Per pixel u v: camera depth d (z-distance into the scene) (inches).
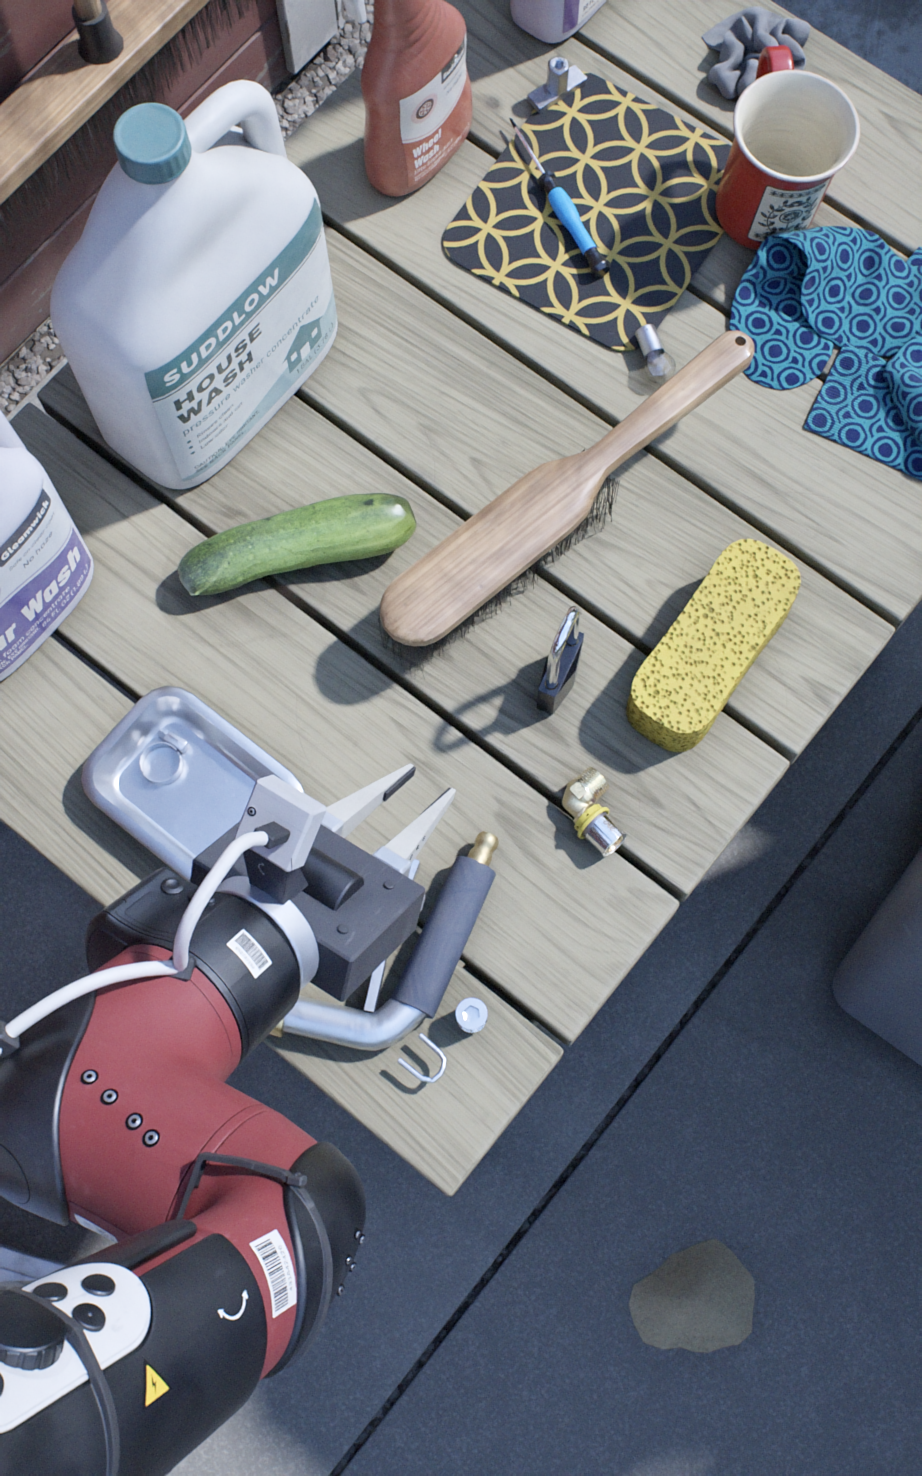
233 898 35.09
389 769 46.59
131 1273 24.94
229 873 36.73
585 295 50.73
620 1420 70.70
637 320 50.46
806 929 76.70
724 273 51.04
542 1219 73.12
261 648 47.68
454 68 48.53
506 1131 74.24
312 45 89.48
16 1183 30.84
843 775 78.81
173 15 73.39
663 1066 74.98
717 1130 74.13
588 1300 72.12
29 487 42.20
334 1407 71.00
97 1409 22.90
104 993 32.61
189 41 81.50
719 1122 74.23
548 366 50.19
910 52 90.55
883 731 79.41
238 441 48.71
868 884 77.27
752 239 50.50
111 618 48.01
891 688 80.03
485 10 53.98
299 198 43.50
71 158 74.31
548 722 46.93
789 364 50.00
